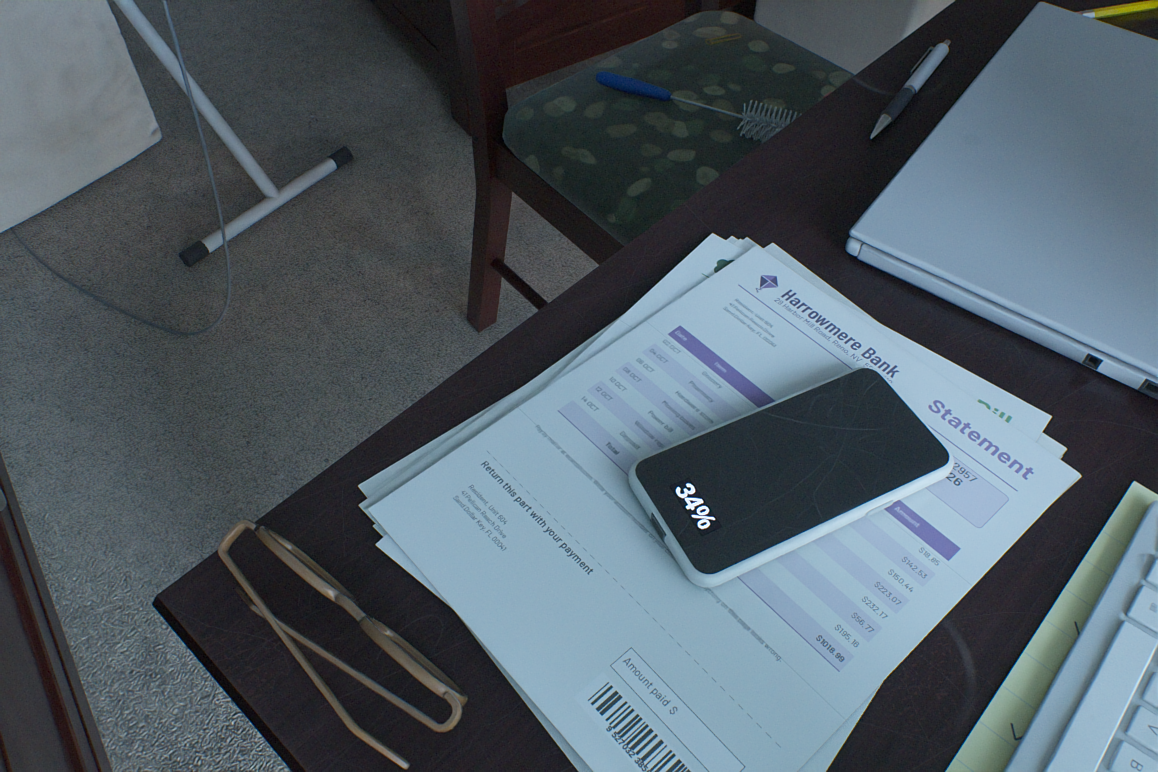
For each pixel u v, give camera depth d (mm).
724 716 400
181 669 1182
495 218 1304
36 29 1537
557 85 1186
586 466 476
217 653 418
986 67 673
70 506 1323
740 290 553
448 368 1489
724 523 445
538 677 409
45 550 1281
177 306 1561
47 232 1664
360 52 2024
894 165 636
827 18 1791
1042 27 706
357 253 1645
